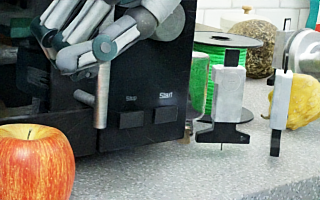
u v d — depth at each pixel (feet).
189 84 2.296
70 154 1.726
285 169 2.273
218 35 2.906
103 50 1.342
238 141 2.392
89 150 2.088
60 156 1.677
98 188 1.967
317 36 3.190
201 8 4.445
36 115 1.937
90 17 1.365
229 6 4.598
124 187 1.992
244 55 2.791
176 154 2.325
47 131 1.744
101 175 2.070
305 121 2.686
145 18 1.390
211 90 2.765
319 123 2.887
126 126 2.142
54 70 1.936
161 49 2.173
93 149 2.097
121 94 2.114
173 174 2.133
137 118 2.163
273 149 2.284
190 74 2.287
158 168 2.174
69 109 2.013
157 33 2.052
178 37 2.207
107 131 2.115
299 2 5.054
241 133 2.386
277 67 3.389
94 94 2.047
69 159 1.712
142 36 1.404
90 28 1.382
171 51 2.202
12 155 1.629
